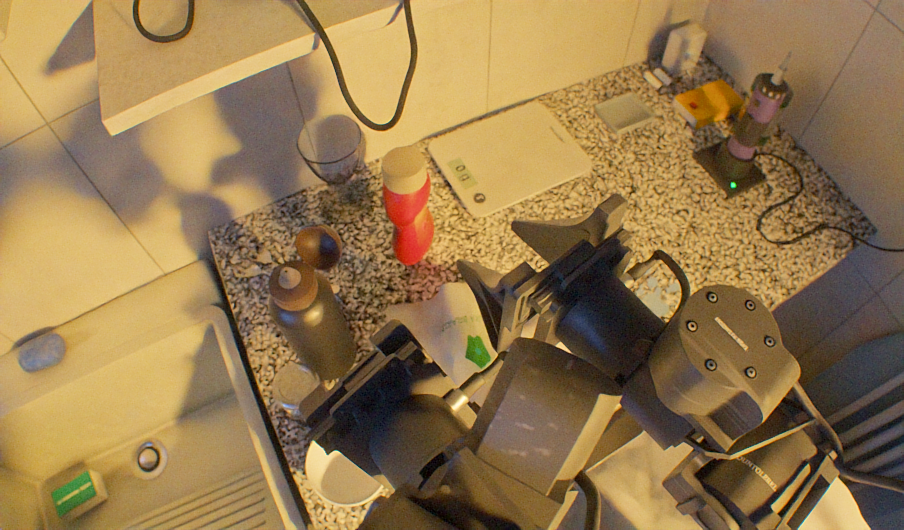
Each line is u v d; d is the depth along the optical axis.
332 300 0.596
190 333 0.834
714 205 0.844
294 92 0.725
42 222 0.665
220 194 0.802
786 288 0.767
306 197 0.871
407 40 0.743
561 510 0.257
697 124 0.917
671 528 0.656
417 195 0.681
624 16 0.896
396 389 0.318
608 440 1.547
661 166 0.885
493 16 0.775
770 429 0.301
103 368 0.791
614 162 0.890
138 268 0.831
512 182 0.851
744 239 0.811
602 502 0.679
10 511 0.825
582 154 0.876
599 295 0.344
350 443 0.315
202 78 0.407
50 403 0.787
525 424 0.224
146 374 0.859
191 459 0.982
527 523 0.211
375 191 0.872
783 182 0.866
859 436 0.920
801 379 1.141
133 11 0.428
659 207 0.844
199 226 0.831
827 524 0.266
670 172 0.878
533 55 0.880
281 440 0.683
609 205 0.352
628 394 0.331
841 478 0.939
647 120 0.922
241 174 0.793
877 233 0.820
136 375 0.847
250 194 0.834
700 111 0.916
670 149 0.903
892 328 0.851
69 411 0.828
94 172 0.655
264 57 0.421
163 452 0.987
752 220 0.829
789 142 0.912
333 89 0.752
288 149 0.800
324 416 0.323
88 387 0.807
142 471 0.969
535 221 0.431
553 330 0.358
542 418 0.222
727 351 0.255
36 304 0.768
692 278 0.780
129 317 0.830
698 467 0.298
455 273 0.796
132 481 0.959
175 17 0.451
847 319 0.954
